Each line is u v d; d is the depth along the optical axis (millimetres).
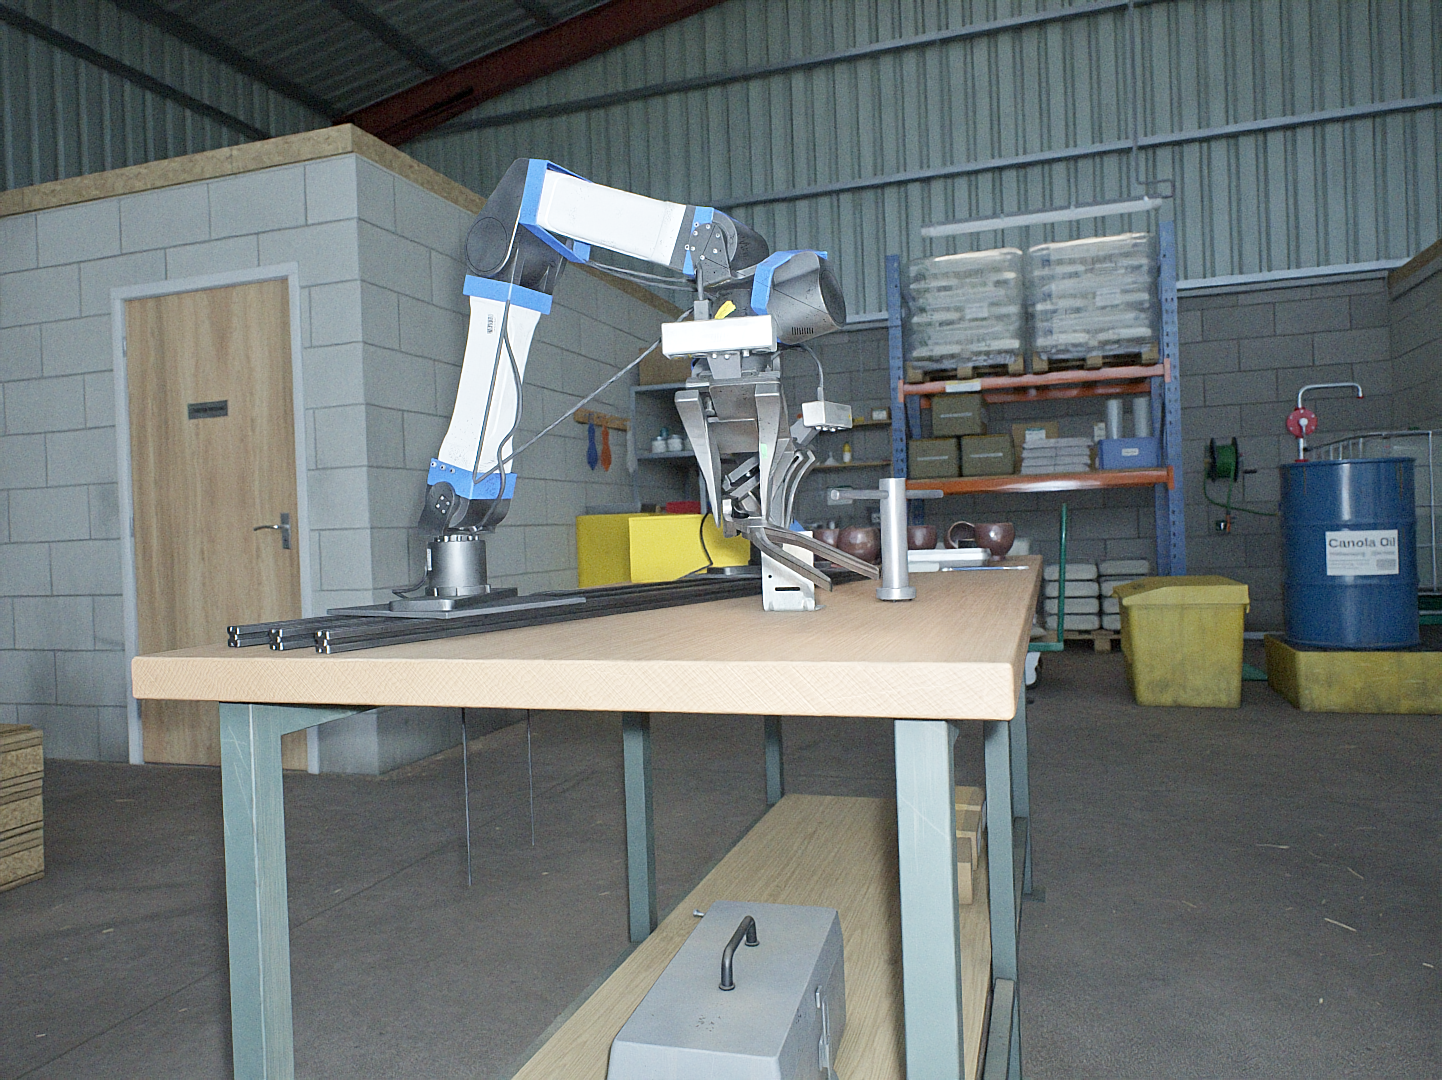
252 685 880
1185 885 2550
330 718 1054
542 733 4810
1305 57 7797
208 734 4341
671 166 9472
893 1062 1360
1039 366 6956
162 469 4395
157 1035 1964
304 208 4128
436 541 1086
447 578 1074
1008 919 1629
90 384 4516
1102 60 8261
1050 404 8145
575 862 2905
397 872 2872
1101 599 7029
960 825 2138
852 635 878
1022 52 8464
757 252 927
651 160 9535
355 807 3595
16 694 4697
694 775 3879
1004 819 1628
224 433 4283
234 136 9119
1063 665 6373
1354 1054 1737
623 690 767
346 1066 1821
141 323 4417
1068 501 8116
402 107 10184
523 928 2431
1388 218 7645
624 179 9649
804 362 8785
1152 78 8156
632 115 9588
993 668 680
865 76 8879
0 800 2835
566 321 5781
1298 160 7826
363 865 2948
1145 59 8190
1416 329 6866
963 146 8624
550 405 5561
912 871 750
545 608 1098
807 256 875
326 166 4090
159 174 4341
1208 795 3348
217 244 4274
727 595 1382
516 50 9762
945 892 743
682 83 9316
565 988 2101
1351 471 4660
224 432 4283
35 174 7324
